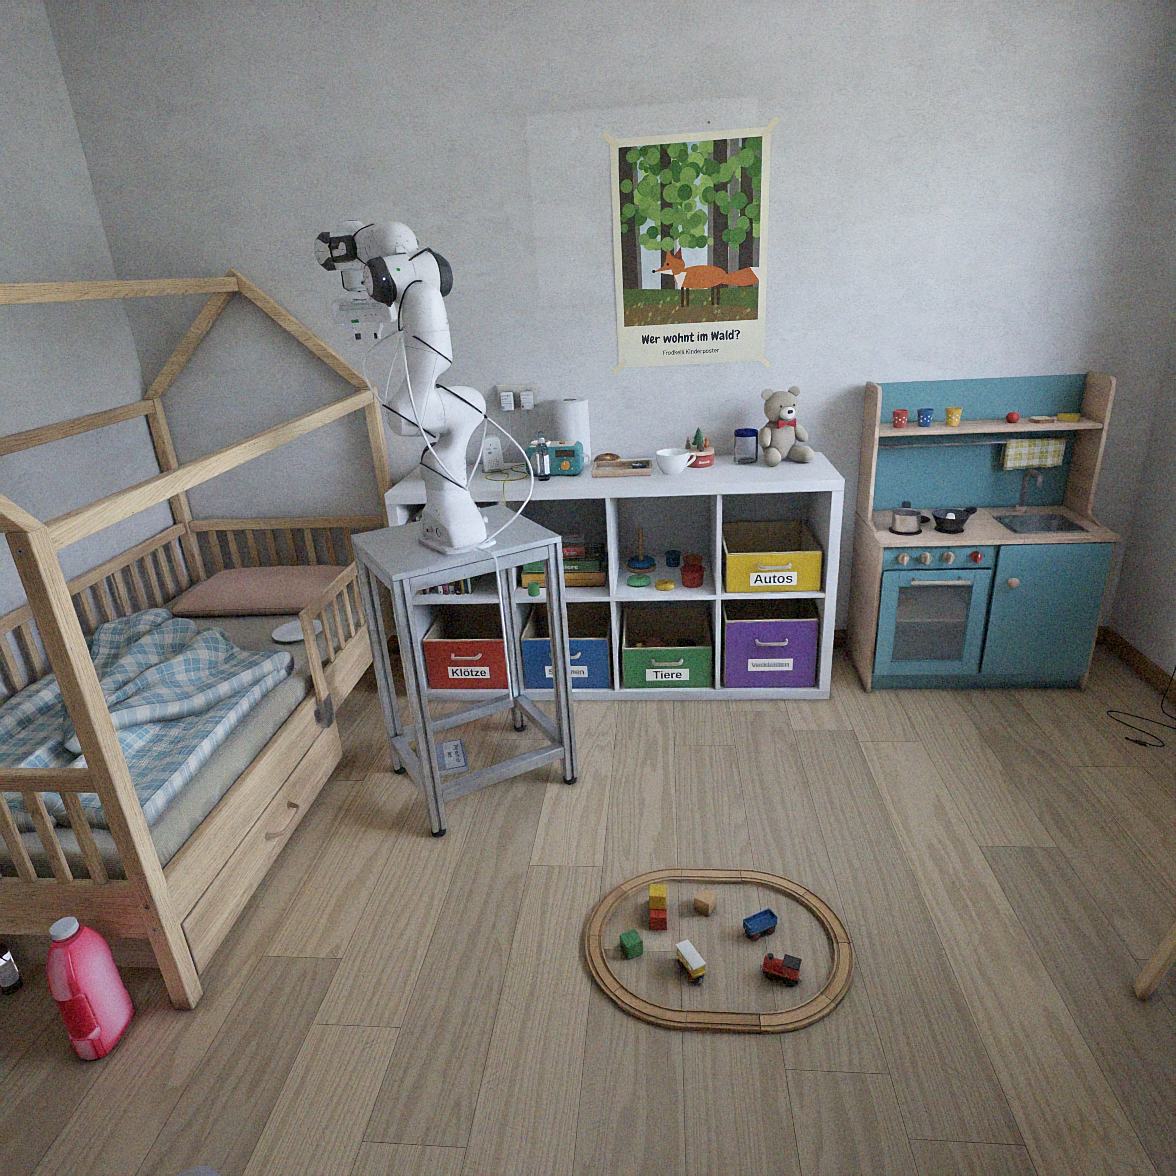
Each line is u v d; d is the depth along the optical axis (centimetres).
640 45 235.0
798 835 206.3
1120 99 229.2
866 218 247.1
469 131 248.0
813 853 199.7
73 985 149.9
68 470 251.6
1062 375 257.2
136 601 282.7
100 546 265.2
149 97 252.6
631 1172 131.8
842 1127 136.6
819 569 252.7
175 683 207.5
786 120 238.9
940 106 233.9
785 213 248.6
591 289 262.7
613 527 261.6
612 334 267.6
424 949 178.3
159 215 266.3
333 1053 155.5
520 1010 162.1
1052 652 257.8
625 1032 156.0
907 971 165.4
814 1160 131.9
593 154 247.2
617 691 275.0
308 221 262.6
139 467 285.7
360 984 170.4
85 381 259.8
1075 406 260.5
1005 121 233.9
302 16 240.1
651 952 173.9
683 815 216.4
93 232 264.7
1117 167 235.7
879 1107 139.5
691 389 272.2
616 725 261.0
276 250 267.2
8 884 158.8
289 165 256.6
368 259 200.2
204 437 295.5
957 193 242.2
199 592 275.5
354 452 292.3
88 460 260.5
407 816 223.0
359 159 254.0
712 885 191.5
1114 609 287.3
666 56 235.4
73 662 135.0
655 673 272.4
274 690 220.8
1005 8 223.5
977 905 180.9
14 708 210.4
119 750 145.9
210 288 250.6
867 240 249.4
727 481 244.8
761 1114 139.5
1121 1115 135.8
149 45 246.9
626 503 290.2
